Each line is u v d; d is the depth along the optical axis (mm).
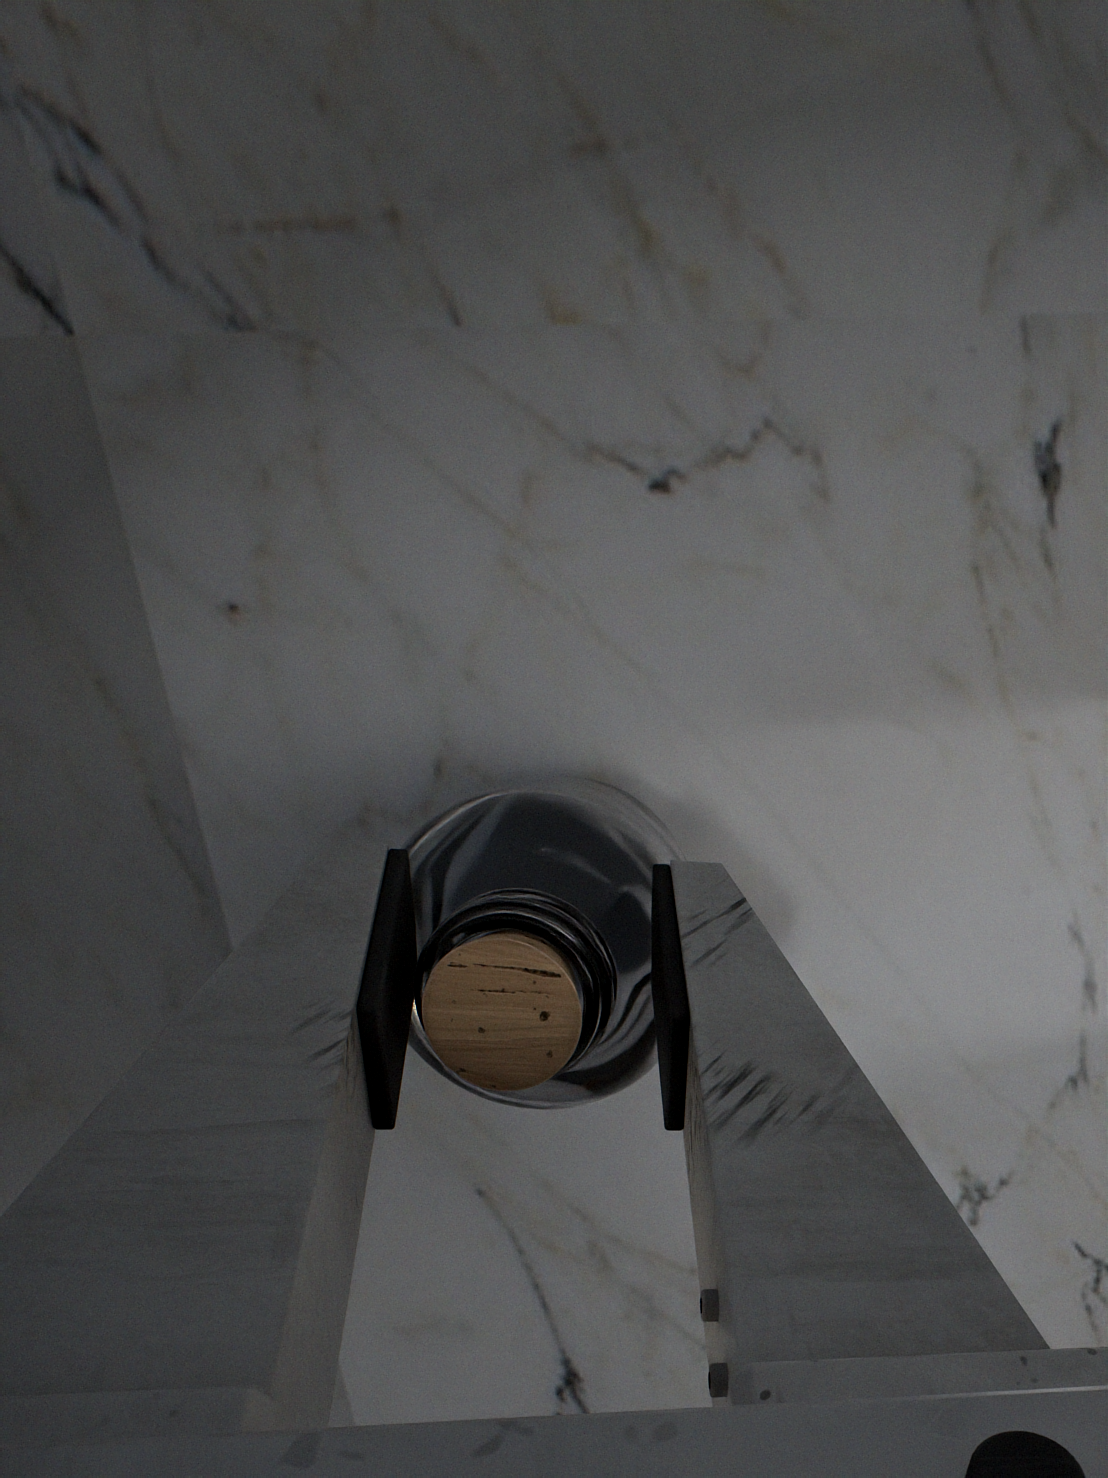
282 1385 87
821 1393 87
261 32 173
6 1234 89
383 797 208
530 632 203
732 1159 109
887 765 220
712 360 195
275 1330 87
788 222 191
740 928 139
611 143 184
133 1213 93
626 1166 236
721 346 195
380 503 194
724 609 207
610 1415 63
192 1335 85
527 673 205
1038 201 196
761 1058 121
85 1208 92
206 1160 98
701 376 196
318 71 175
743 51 183
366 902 130
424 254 184
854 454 203
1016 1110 246
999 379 203
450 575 199
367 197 181
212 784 203
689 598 206
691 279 191
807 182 190
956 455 206
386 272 184
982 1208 252
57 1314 85
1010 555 212
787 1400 86
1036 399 205
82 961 208
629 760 212
